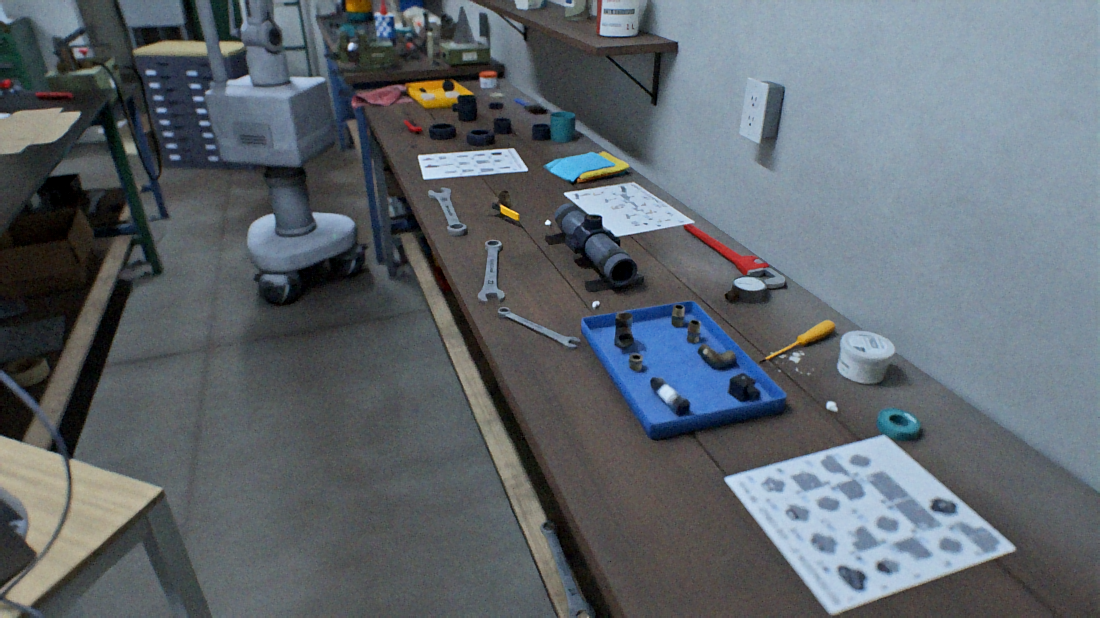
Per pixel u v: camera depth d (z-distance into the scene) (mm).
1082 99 834
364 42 2894
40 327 2407
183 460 2150
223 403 2398
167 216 3838
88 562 845
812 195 1315
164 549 958
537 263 1448
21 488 937
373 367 2584
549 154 2091
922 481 893
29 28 4588
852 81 1173
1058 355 916
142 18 6616
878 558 788
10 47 4309
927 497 869
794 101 1318
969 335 1040
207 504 1991
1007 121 927
